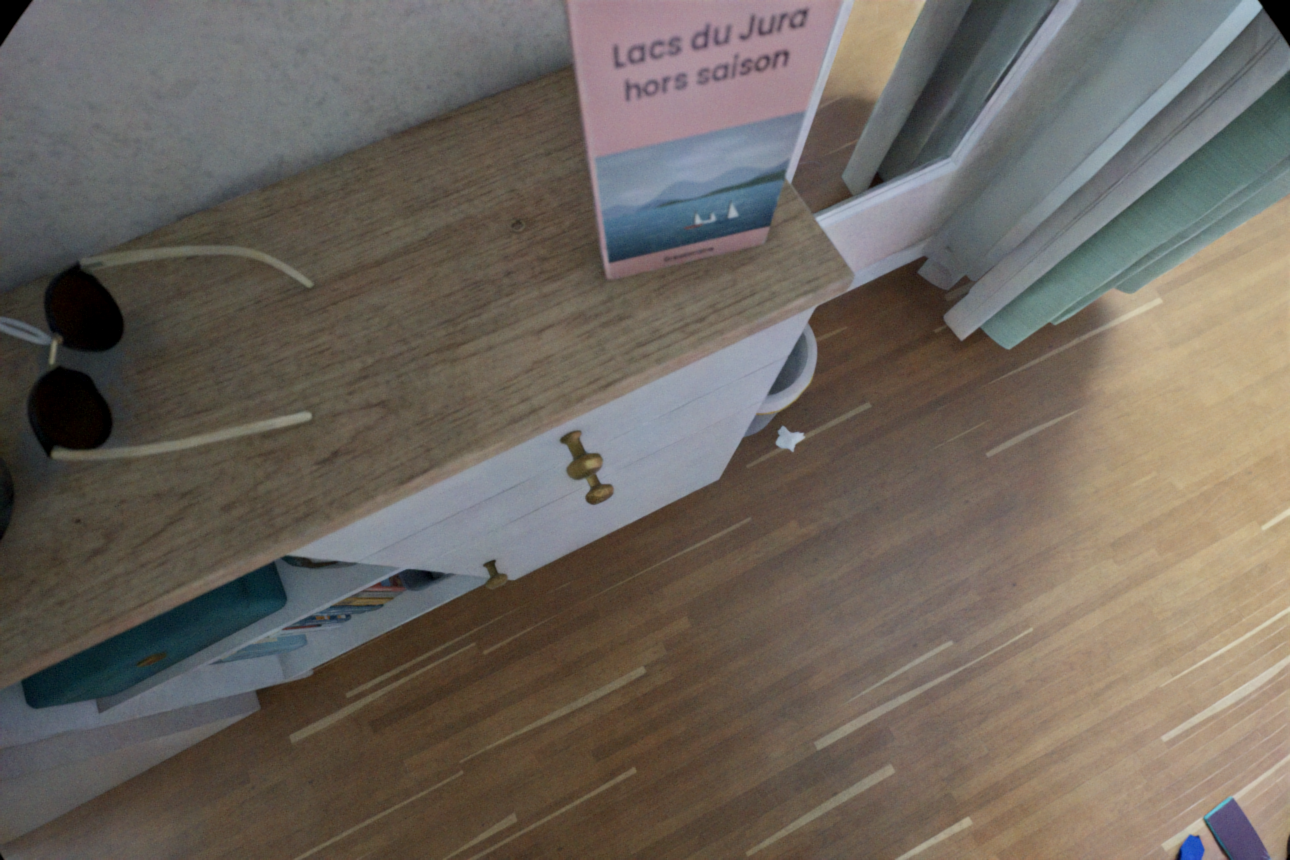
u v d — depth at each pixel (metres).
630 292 0.386
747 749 1.022
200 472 0.358
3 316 0.393
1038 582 1.090
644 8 0.215
